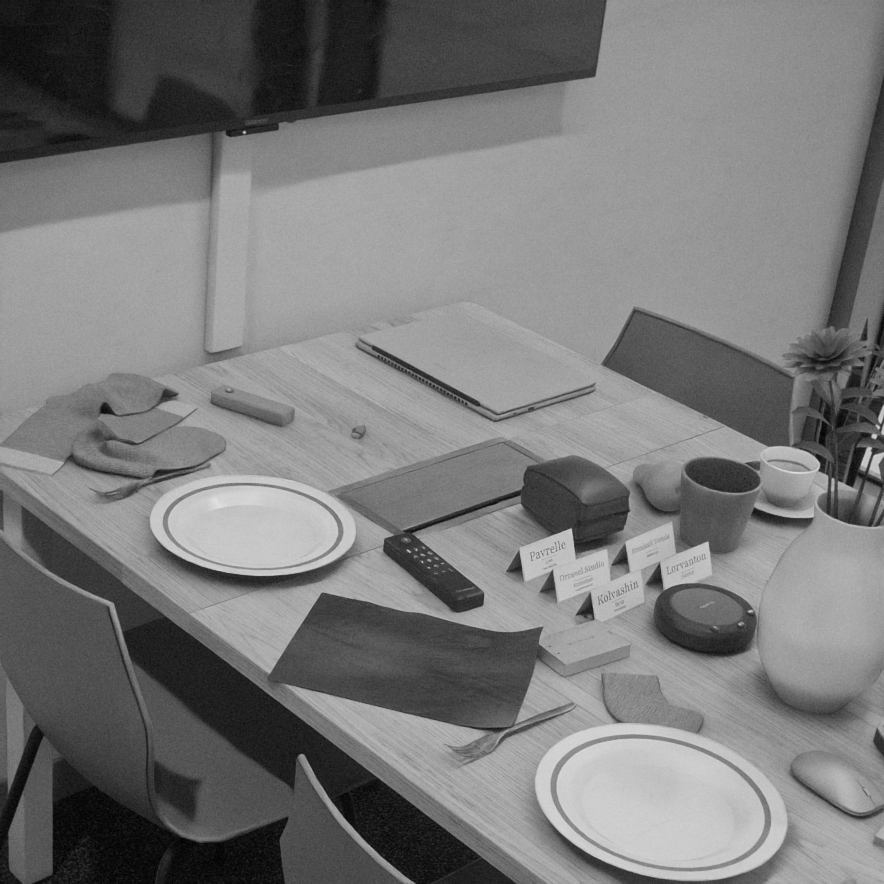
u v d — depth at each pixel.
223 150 2.575
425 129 2.865
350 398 2.643
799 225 3.719
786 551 1.984
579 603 2.186
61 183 2.439
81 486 2.320
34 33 2.241
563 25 2.886
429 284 3.027
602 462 2.540
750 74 3.385
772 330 3.821
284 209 2.734
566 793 1.811
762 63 3.395
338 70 2.605
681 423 2.686
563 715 1.969
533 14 2.829
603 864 1.749
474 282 3.103
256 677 2.005
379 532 2.293
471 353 2.793
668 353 2.905
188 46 2.408
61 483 2.321
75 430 2.452
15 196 2.398
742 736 1.969
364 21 2.599
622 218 3.307
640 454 2.576
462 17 2.727
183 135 2.466
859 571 1.921
